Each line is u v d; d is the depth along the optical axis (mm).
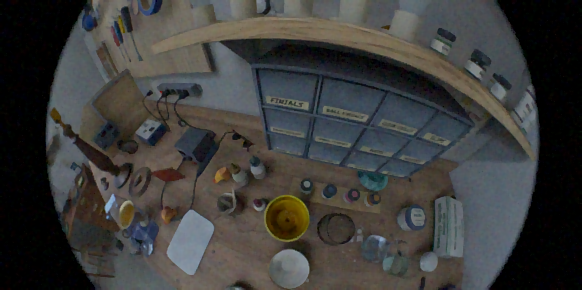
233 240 289
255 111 481
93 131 261
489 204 161
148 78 460
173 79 437
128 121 473
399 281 198
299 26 94
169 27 230
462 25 94
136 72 396
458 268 146
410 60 85
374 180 395
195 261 234
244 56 259
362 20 108
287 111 241
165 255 222
